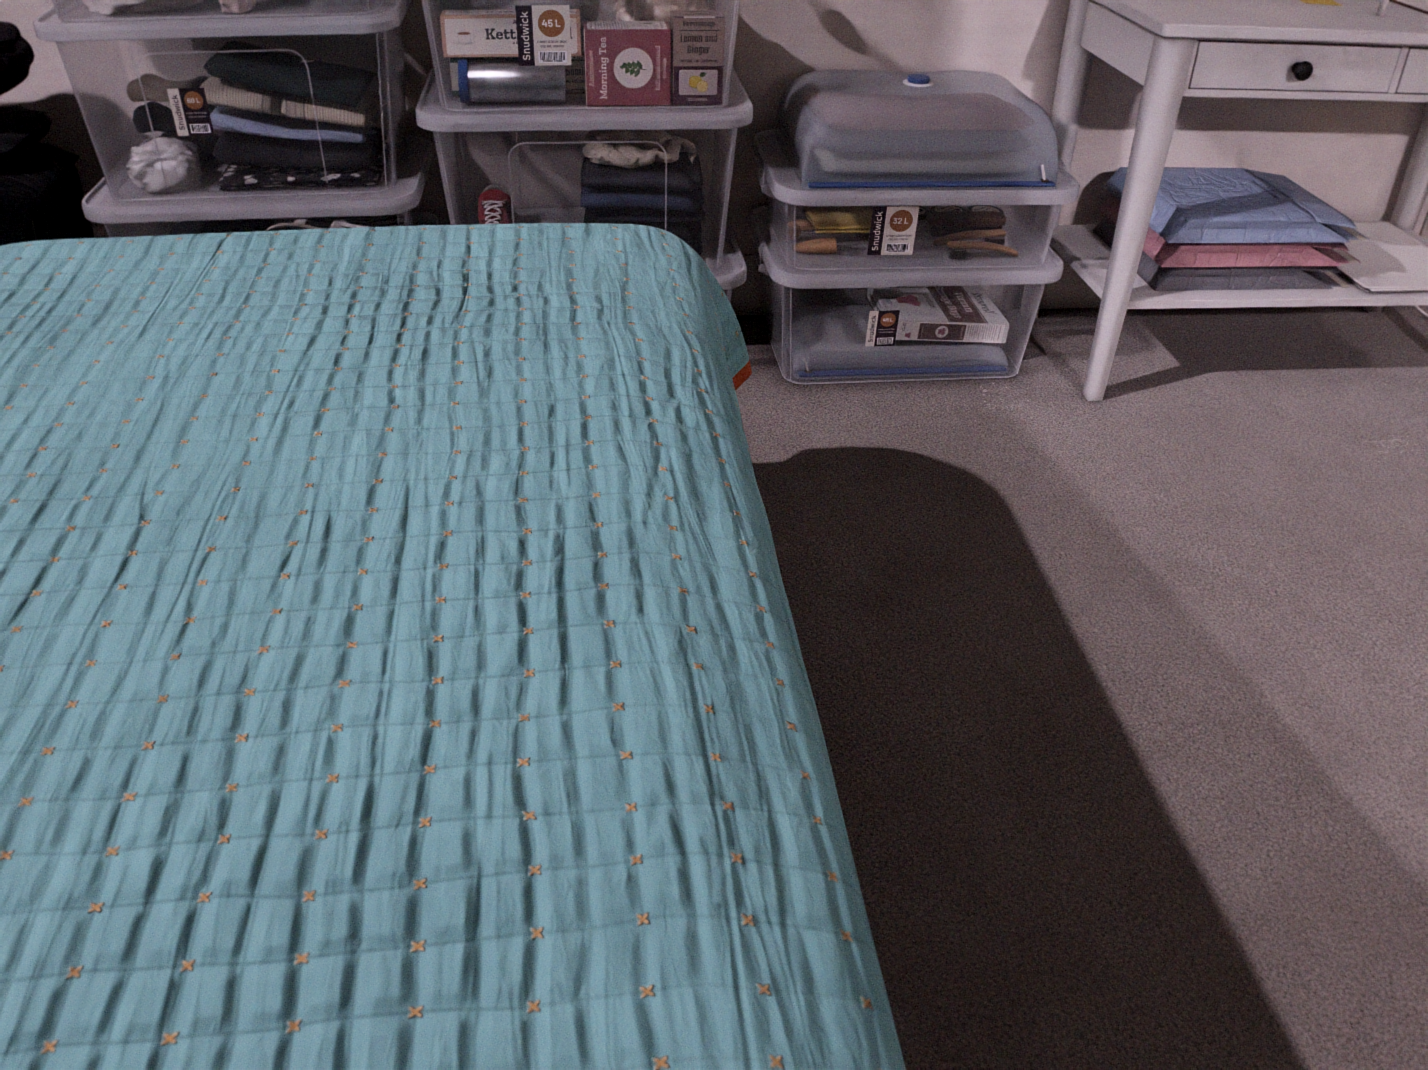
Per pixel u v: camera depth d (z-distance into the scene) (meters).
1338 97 2.073
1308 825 1.475
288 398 1.138
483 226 1.533
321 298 1.340
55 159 2.064
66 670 0.812
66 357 1.198
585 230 1.535
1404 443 2.288
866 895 1.375
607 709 0.795
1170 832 1.463
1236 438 2.283
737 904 0.675
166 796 0.721
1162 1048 1.218
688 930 0.653
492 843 0.700
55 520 0.960
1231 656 1.744
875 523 2.008
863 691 1.664
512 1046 0.593
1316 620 1.820
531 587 0.904
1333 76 2.046
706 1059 0.589
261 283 1.375
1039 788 1.520
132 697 0.792
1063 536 1.991
